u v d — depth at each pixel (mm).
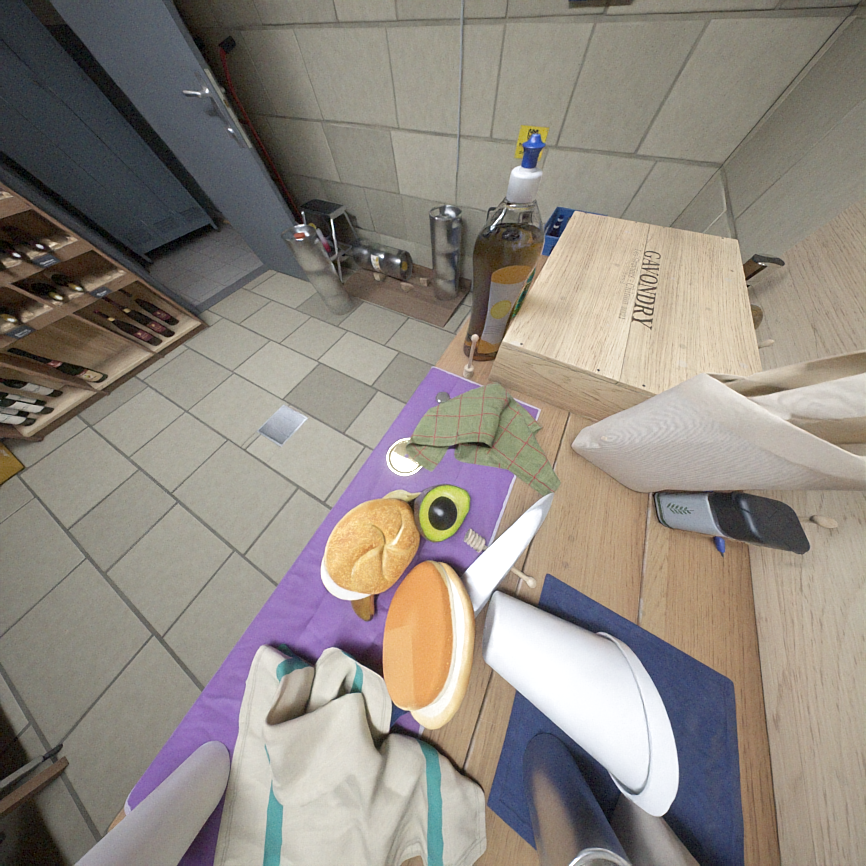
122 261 1365
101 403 1389
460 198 1314
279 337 1643
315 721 184
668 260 371
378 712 194
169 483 1139
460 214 1237
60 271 1208
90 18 934
